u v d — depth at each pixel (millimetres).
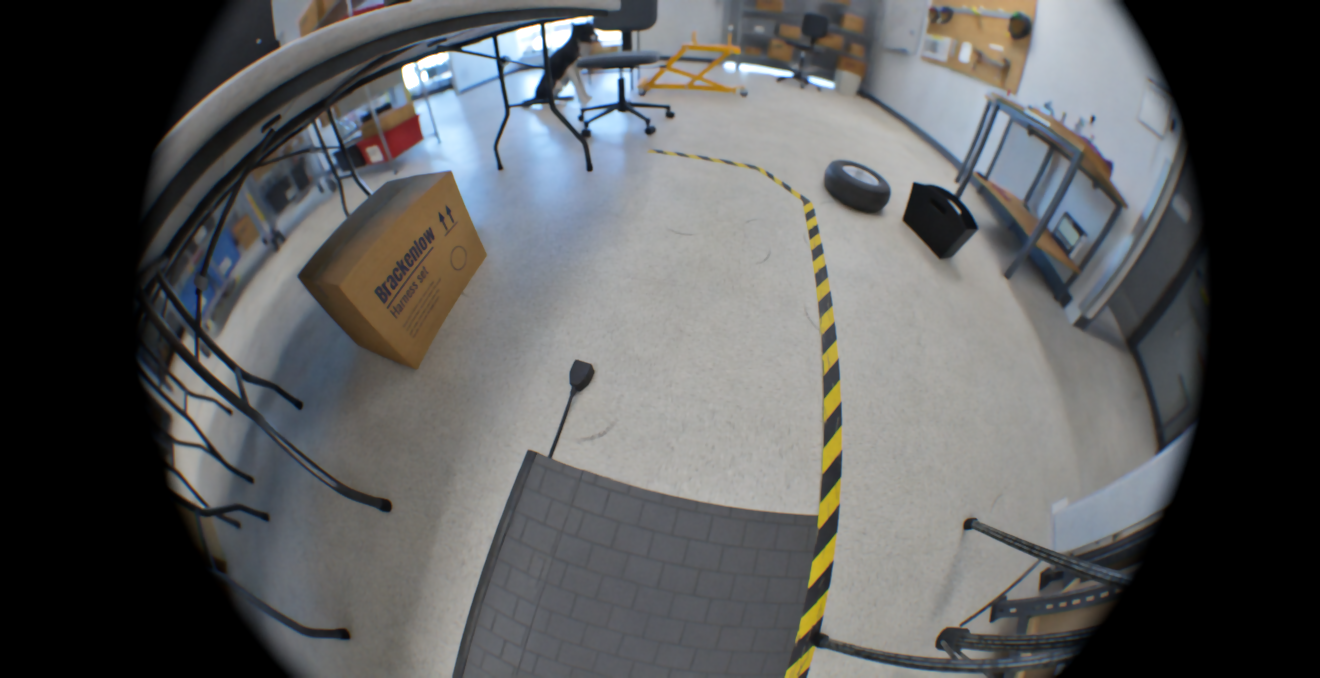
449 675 150
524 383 615
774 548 405
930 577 299
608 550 401
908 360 661
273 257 981
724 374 648
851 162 1198
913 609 260
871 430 548
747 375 647
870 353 680
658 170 1267
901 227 1086
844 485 476
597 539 410
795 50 3895
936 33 1700
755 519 444
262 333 569
